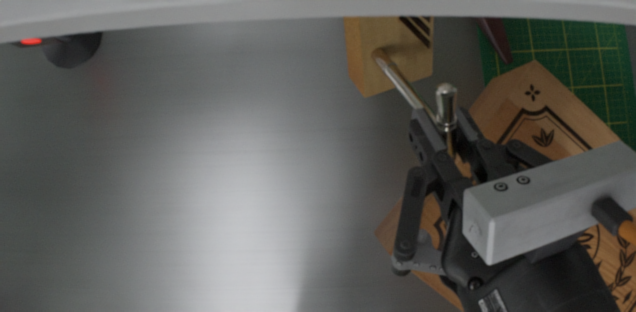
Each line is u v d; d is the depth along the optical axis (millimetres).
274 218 691
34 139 691
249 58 691
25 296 691
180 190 691
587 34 689
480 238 232
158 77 691
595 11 128
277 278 691
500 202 227
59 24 127
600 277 264
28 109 691
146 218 691
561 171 239
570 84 689
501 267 289
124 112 691
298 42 691
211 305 691
